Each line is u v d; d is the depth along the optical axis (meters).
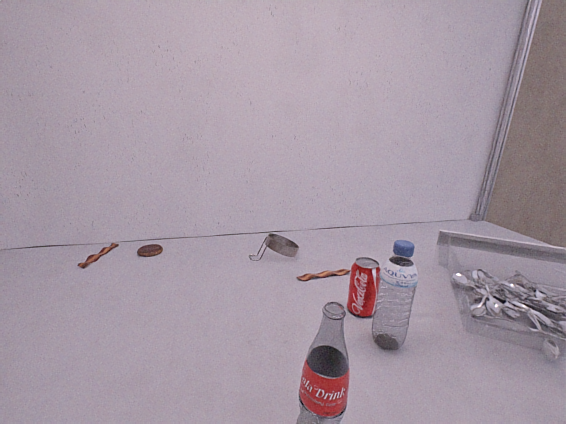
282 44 0.908
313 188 1.078
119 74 0.824
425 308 0.665
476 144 1.199
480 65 1.096
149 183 0.936
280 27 0.891
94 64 0.802
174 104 0.882
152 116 0.880
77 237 0.928
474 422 0.411
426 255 0.935
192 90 0.881
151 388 0.448
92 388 0.444
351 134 1.056
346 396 0.333
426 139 1.137
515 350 0.547
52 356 0.500
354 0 0.919
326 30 0.923
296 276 0.785
